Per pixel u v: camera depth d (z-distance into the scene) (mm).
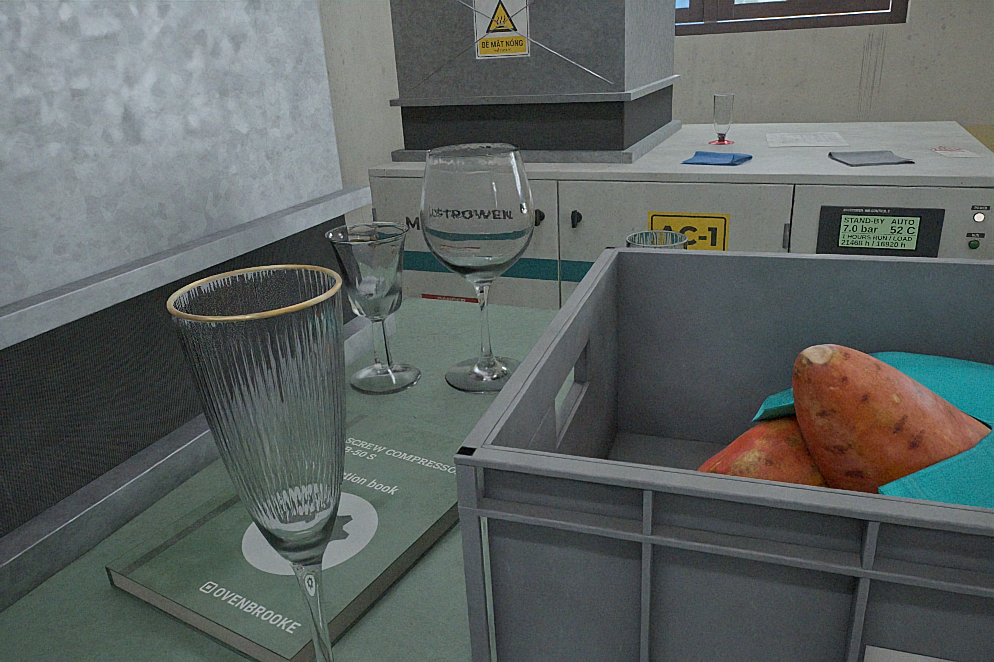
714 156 1948
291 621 427
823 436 363
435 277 2185
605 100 1937
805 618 282
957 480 344
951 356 512
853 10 2762
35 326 485
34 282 505
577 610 317
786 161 1861
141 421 599
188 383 641
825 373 354
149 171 583
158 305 603
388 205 2159
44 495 527
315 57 757
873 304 516
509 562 319
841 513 252
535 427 369
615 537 286
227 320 256
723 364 568
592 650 322
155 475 579
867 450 354
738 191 1763
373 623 447
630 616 309
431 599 464
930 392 368
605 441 567
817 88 2807
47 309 492
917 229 1637
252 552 489
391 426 640
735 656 299
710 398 581
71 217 525
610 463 285
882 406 349
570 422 445
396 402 723
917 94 2689
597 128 1993
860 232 1685
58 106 508
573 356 440
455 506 533
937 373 480
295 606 439
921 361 494
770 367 557
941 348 512
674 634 305
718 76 2927
